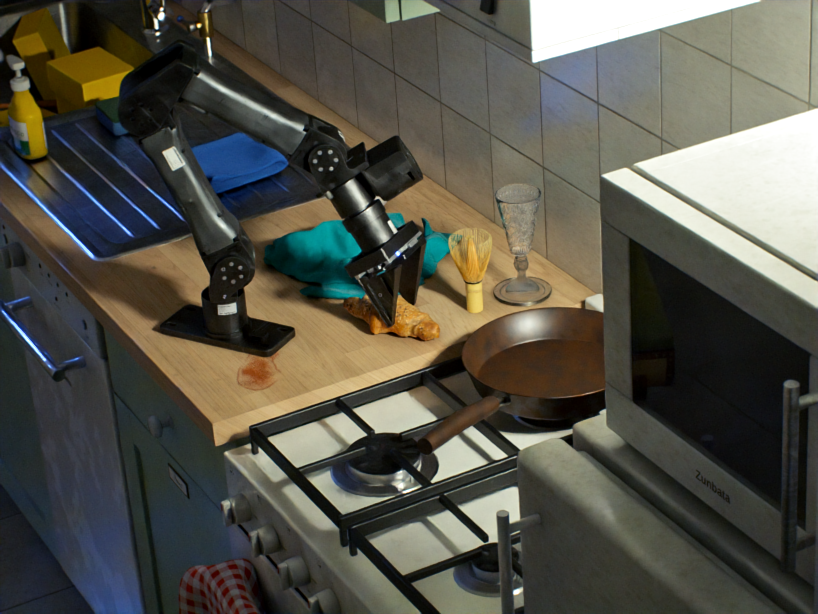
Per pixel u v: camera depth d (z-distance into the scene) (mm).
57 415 3661
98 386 3376
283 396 2881
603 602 1916
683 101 2731
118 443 3381
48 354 3416
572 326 2952
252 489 2781
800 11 2459
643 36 2771
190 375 2948
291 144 2886
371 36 3503
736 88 2617
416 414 2899
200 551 3182
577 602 1963
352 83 3622
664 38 2728
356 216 2937
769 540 1780
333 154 2889
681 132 2755
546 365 2897
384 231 2947
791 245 1715
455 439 2836
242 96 2857
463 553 2532
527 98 3094
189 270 3229
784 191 1802
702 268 1752
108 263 3268
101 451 3471
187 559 3255
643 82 2803
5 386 4002
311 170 2897
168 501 3257
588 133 2967
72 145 3685
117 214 3429
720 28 2611
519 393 2837
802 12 2457
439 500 2646
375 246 2947
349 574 2583
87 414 3483
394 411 2910
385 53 3474
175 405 3059
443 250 3183
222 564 2841
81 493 3666
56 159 3637
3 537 4258
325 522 2685
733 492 1809
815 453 1682
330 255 3222
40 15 4251
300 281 3173
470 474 2686
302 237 3217
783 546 1678
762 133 1908
